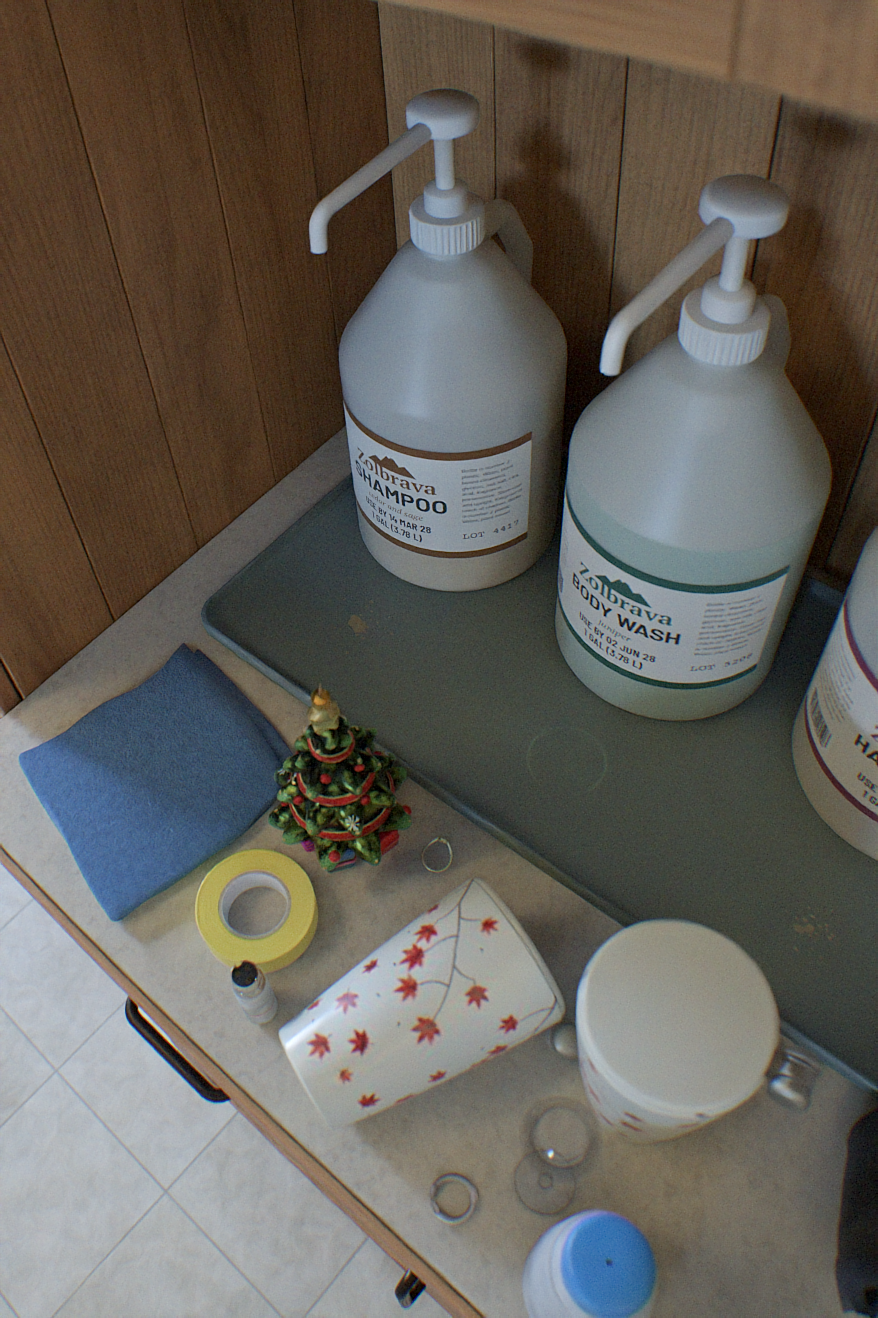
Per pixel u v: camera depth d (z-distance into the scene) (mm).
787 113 571
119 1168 1295
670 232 679
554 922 605
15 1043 1428
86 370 683
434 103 588
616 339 446
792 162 587
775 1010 433
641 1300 384
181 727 724
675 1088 414
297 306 818
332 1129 538
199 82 649
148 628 802
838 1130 502
